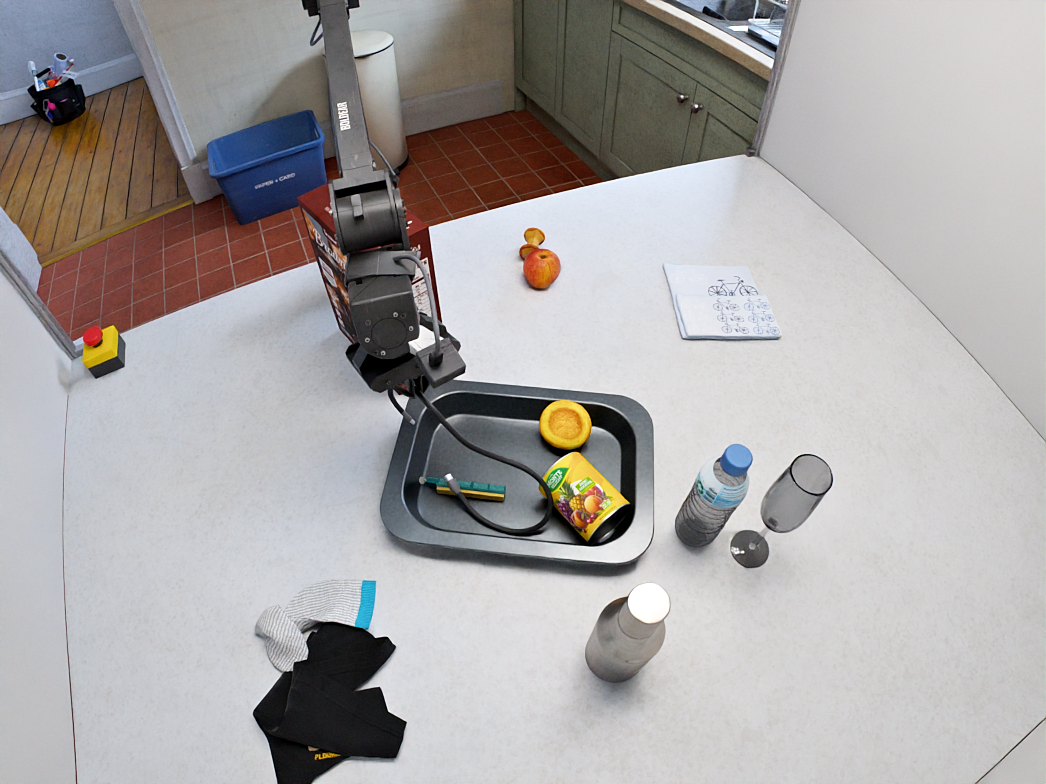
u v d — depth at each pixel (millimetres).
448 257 1118
